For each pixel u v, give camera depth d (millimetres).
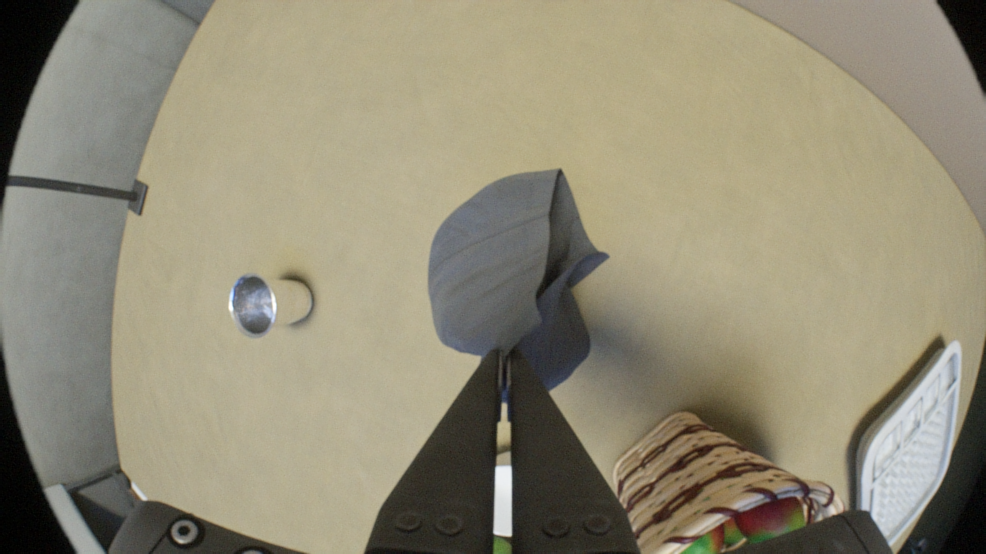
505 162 463
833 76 407
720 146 434
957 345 310
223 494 527
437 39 470
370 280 484
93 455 1166
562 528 57
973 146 226
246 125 506
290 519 510
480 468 76
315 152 491
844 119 408
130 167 1254
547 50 455
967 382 358
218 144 513
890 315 403
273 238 500
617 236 451
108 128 1012
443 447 82
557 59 454
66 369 995
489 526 62
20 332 542
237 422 516
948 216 374
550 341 234
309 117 492
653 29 439
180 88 529
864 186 407
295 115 495
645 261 447
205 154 517
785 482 220
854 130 406
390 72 478
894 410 358
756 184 429
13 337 437
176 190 526
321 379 495
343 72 486
